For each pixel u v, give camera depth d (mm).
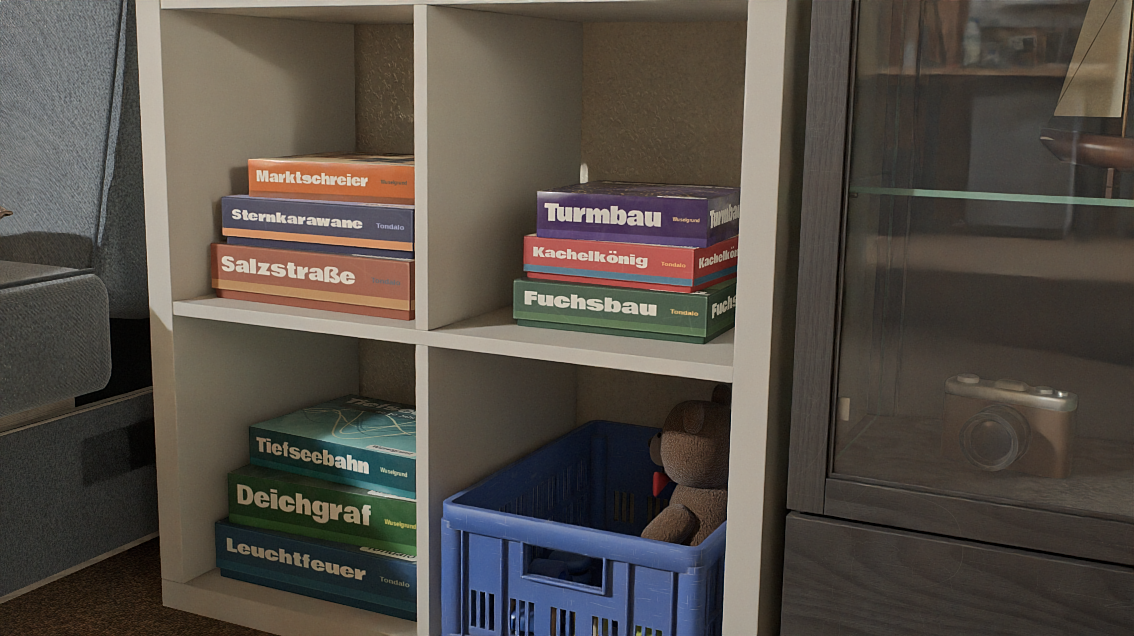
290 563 1525
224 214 1504
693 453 1449
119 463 1603
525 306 1366
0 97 1704
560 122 1577
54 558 1522
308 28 1675
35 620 1533
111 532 1602
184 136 1487
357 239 1424
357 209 1418
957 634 1144
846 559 1180
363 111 1805
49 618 1539
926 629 1156
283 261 1465
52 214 1638
